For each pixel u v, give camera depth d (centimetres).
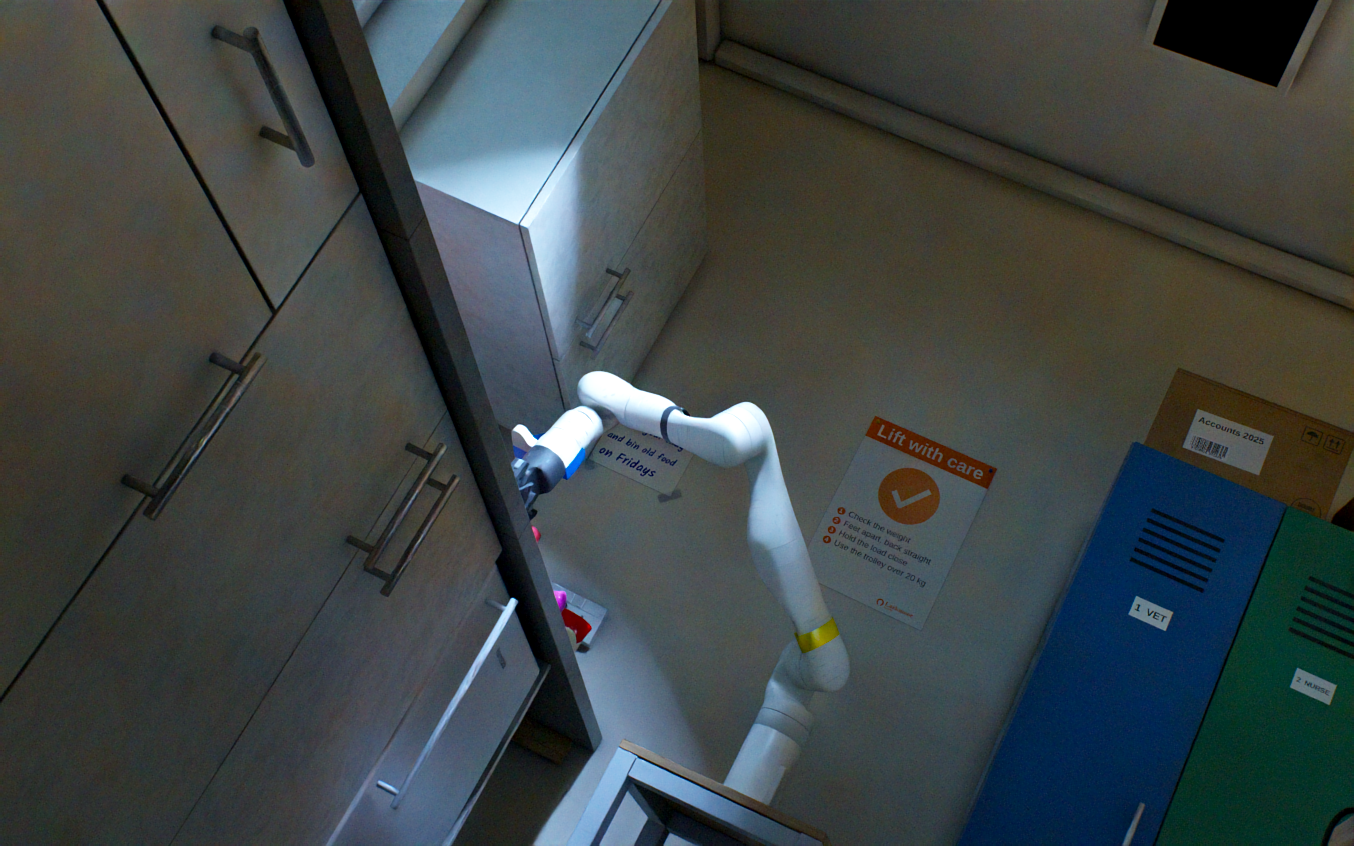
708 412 381.5
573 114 293.5
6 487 126.9
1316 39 328.3
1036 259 394.5
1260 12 322.6
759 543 279.2
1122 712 302.3
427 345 187.0
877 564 363.7
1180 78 355.0
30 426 126.3
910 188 404.6
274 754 197.1
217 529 160.3
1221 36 332.6
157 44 121.2
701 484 373.9
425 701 241.1
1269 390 377.3
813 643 280.2
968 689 351.2
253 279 148.4
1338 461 329.7
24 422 125.5
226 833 194.0
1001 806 296.2
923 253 396.7
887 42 391.3
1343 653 305.2
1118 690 304.1
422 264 169.4
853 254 397.5
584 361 343.3
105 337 130.3
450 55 299.8
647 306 368.8
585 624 315.9
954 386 381.4
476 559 235.5
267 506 168.0
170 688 165.4
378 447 187.2
